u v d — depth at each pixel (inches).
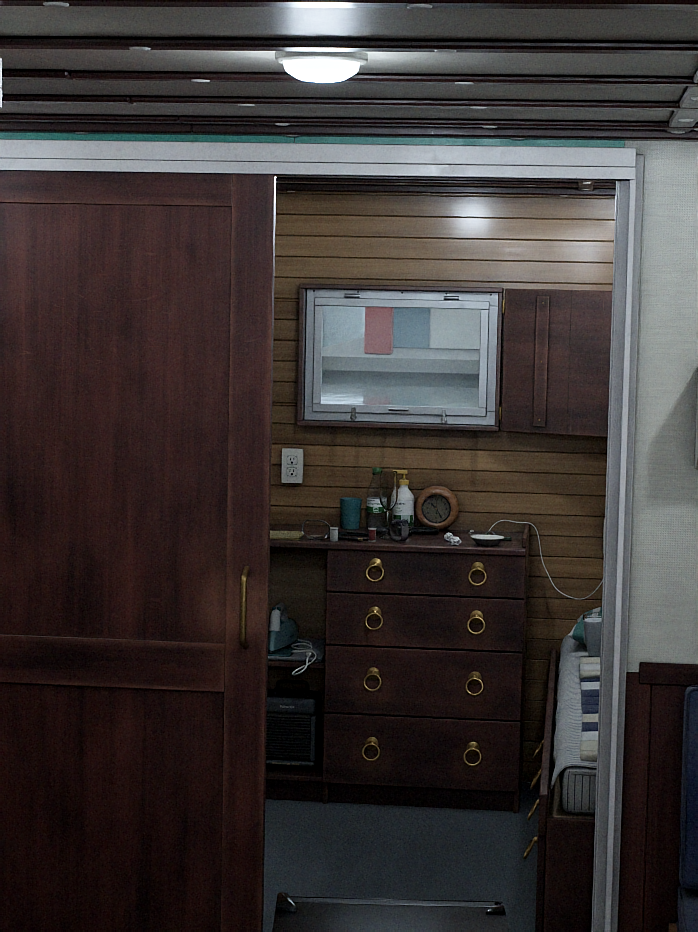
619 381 159.30
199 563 163.44
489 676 251.54
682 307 158.72
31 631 165.58
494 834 243.70
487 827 246.75
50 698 165.91
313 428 268.43
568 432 258.21
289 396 268.41
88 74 121.17
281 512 269.97
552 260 262.82
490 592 250.57
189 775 165.16
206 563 163.37
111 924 167.08
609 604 161.00
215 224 160.77
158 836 165.93
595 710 213.97
